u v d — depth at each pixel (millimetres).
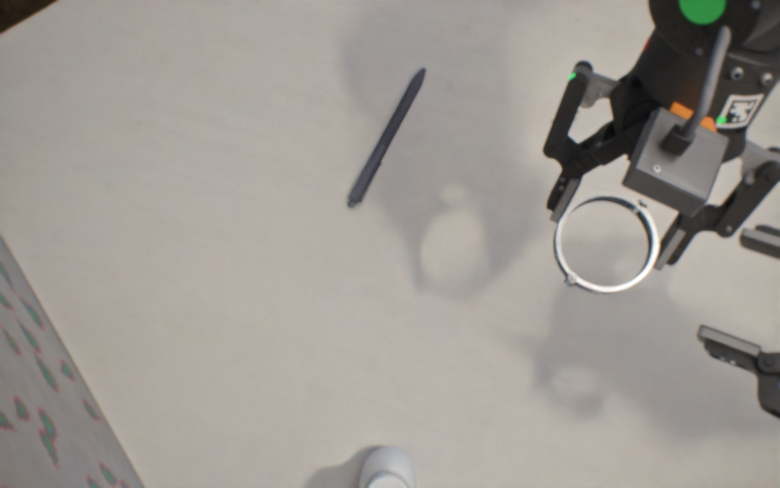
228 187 951
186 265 942
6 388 727
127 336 934
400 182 951
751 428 920
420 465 917
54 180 953
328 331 933
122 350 932
